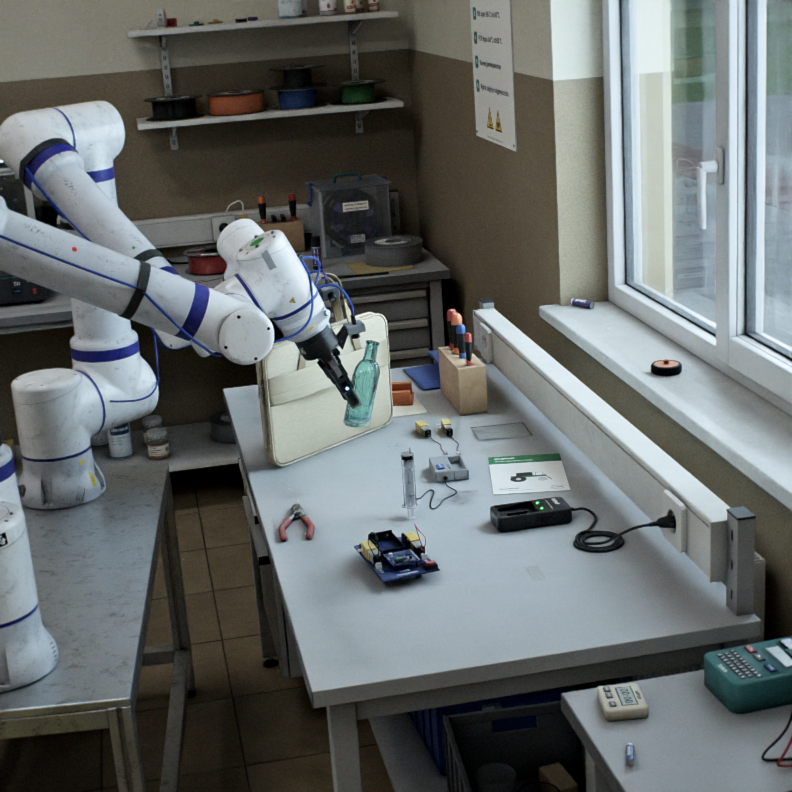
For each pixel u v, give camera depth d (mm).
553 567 2363
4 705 2292
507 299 4030
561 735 2748
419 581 2345
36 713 2283
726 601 2181
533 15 3450
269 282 2527
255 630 3895
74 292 2292
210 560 4381
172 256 4995
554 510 2527
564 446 2936
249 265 2521
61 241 2265
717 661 2000
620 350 3099
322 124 4970
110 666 2401
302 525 2614
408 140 5047
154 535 2955
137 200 4915
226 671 3676
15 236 2228
